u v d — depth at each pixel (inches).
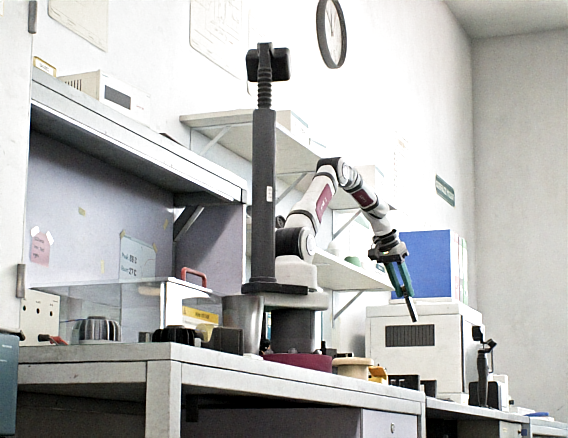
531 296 293.63
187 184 135.01
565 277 291.52
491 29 302.71
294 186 173.07
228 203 137.14
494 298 296.73
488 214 300.86
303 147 159.08
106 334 77.52
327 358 104.84
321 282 187.85
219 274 136.53
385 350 199.76
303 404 129.56
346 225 197.86
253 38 170.94
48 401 112.38
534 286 293.78
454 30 292.86
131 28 136.89
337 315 195.76
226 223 137.31
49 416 116.33
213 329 86.20
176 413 72.66
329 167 115.58
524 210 297.84
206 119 146.15
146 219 132.73
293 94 185.02
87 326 77.40
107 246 124.34
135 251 129.72
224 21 161.72
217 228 137.60
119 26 134.26
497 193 300.96
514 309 294.54
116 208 126.59
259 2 174.14
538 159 298.78
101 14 130.48
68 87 102.77
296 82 186.60
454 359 195.45
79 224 119.41
